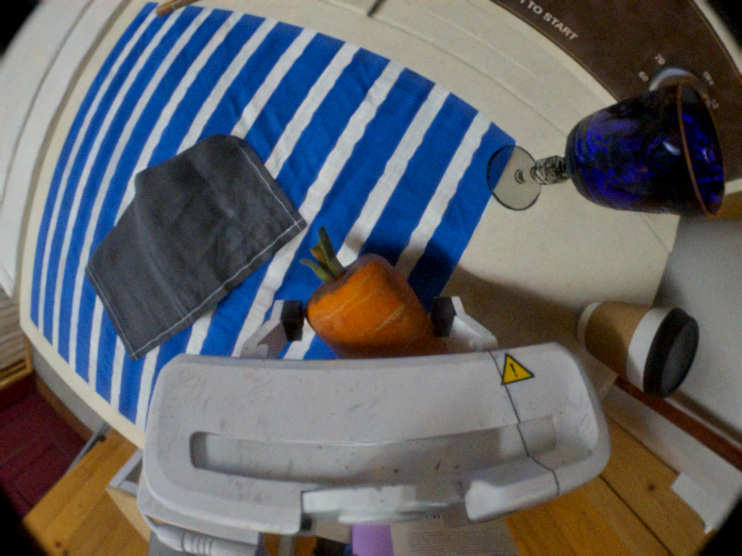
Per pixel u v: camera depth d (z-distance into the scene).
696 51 0.077
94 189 0.182
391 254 0.206
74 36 0.144
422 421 0.102
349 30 0.181
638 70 0.138
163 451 0.081
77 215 0.184
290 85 0.185
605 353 0.177
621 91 0.170
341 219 0.201
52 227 0.181
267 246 0.199
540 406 0.103
